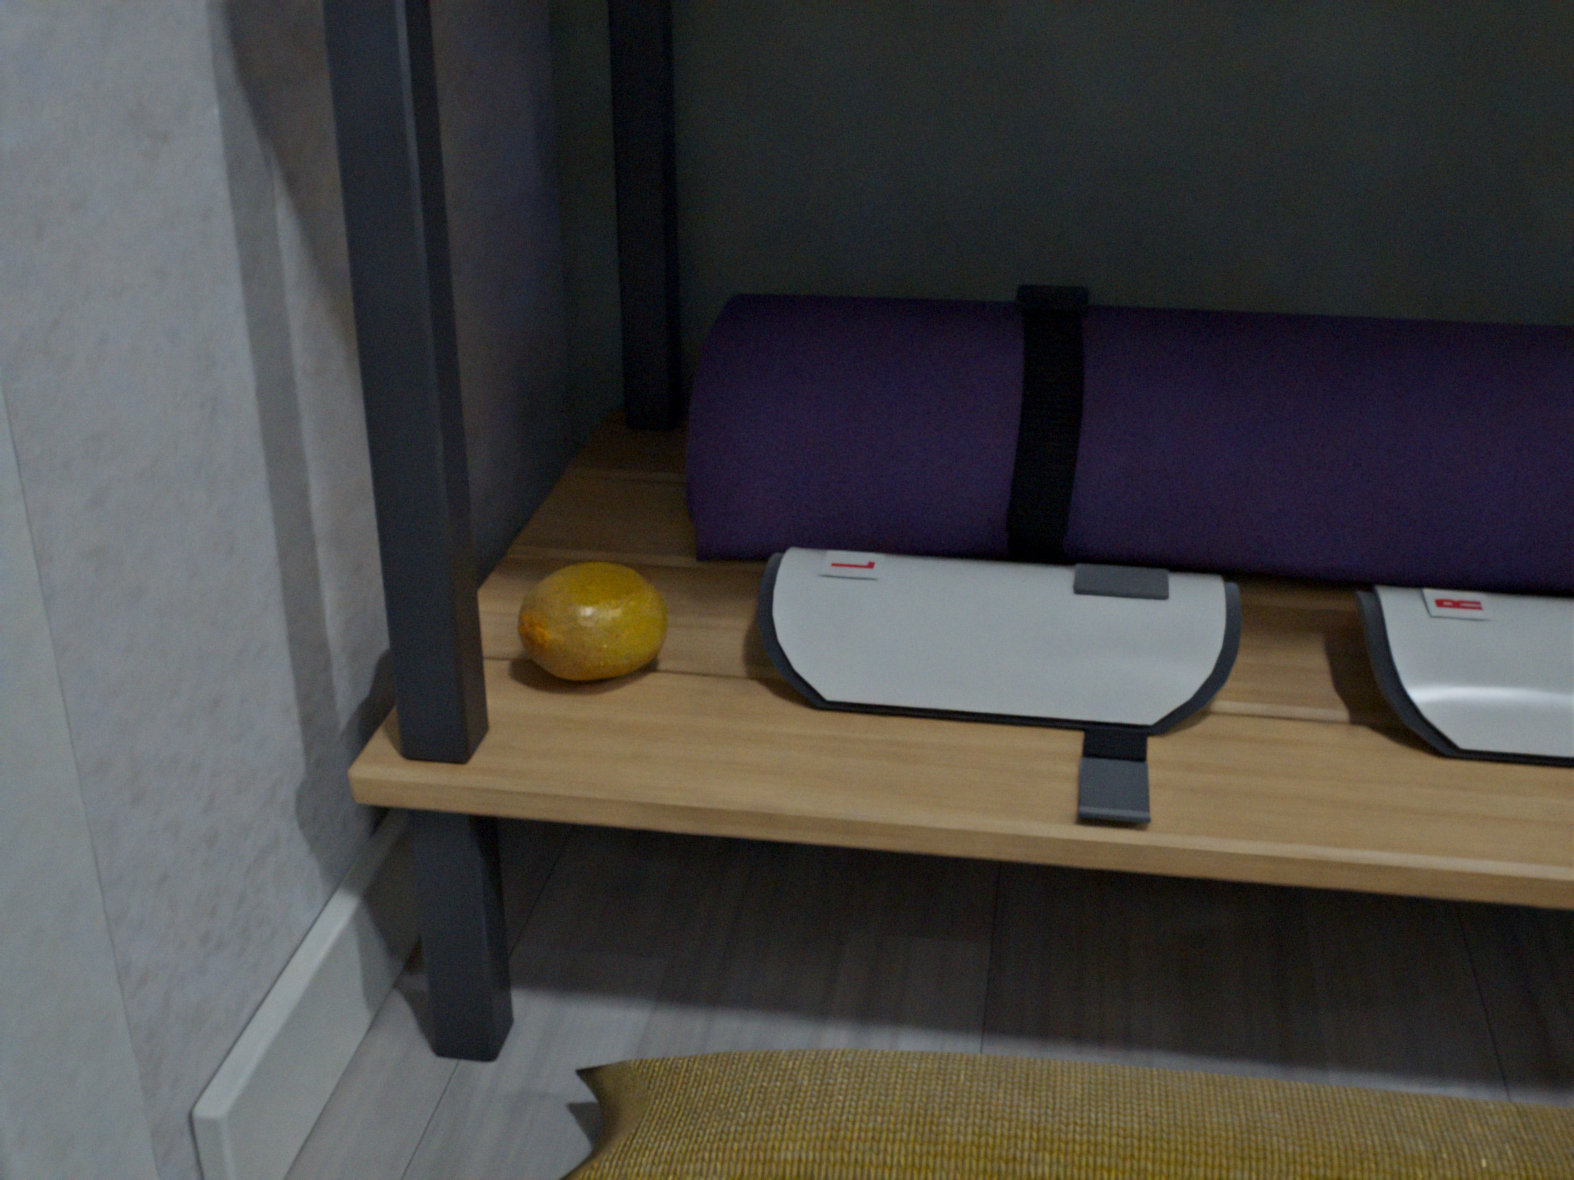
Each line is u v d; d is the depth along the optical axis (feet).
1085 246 2.936
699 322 3.094
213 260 1.840
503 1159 2.104
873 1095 1.898
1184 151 2.849
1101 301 2.970
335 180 2.127
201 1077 1.936
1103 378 2.492
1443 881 1.906
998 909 2.543
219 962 1.961
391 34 1.724
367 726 2.345
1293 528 2.424
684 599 2.456
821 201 2.972
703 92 2.927
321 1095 2.159
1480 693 2.074
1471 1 2.691
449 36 2.470
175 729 1.827
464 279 2.600
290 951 2.148
